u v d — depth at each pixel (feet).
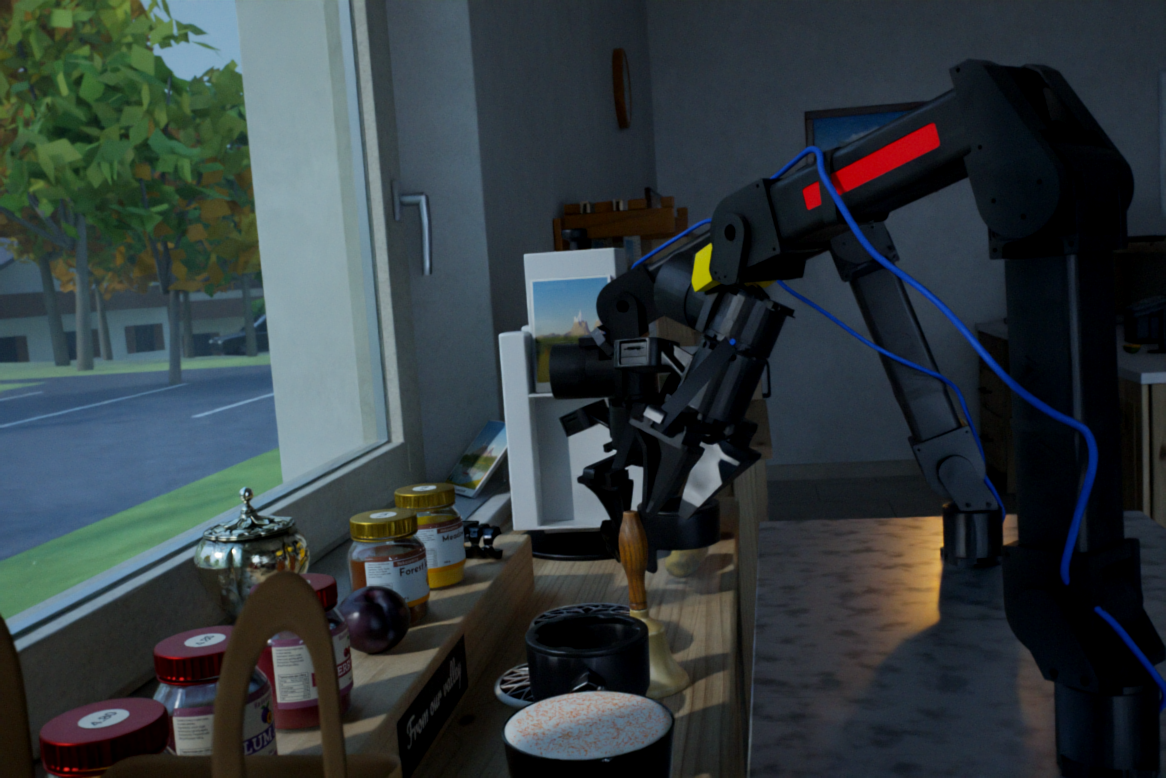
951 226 18.309
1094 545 2.308
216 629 2.356
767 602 3.675
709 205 18.818
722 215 2.978
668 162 18.829
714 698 3.238
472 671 3.433
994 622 3.334
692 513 3.246
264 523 3.518
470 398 6.383
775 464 19.181
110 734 1.828
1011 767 2.416
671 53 18.610
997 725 2.629
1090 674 2.259
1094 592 2.279
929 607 3.512
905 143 2.516
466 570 3.933
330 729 1.089
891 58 18.130
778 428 19.100
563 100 9.257
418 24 6.171
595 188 10.965
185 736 2.189
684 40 18.555
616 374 4.038
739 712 5.966
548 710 1.963
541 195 8.025
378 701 2.767
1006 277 2.359
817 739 2.621
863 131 18.287
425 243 5.931
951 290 18.429
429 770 2.895
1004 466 17.088
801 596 3.714
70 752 1.805
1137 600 2.379
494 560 4.043
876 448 18.907
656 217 8.444
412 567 3.319
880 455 18.912
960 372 18.565
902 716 2.716
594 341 4.071
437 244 6.303
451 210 6.269
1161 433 10.649
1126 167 2.335
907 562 4.025
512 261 6.918
